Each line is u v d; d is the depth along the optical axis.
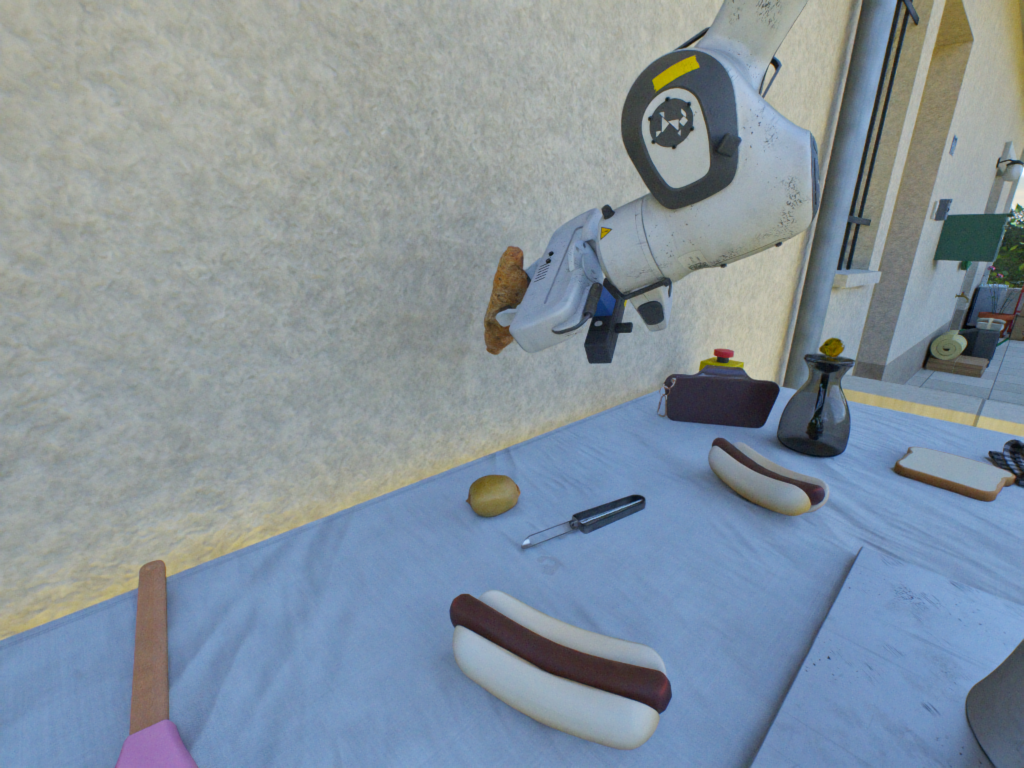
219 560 0.433
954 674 0.319
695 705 0.307
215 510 0.485
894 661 0.329
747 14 0.398
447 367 0.645
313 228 0.485
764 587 0.415
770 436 0.752
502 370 0.717
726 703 0.308
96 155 0.365
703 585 0.416
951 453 0.703
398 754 0.273
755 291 1.309
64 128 0.350
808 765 0.261
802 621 0.378
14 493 0.379
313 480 0.551
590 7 0.666
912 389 1.600
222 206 0.428
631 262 0.435
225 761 0.267
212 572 0.418
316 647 0.343
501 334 0.577
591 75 0.698
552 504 0.540
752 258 1.243
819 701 0.298
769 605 0.394
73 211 0.364
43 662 0.326
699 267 0.430
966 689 0.309
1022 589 0.420
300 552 0.447
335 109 0.473
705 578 0.425
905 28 1.798
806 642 0.358
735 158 0.359
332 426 0.551
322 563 0.433
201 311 0.436
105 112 0.363
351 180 0.499
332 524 0.492
